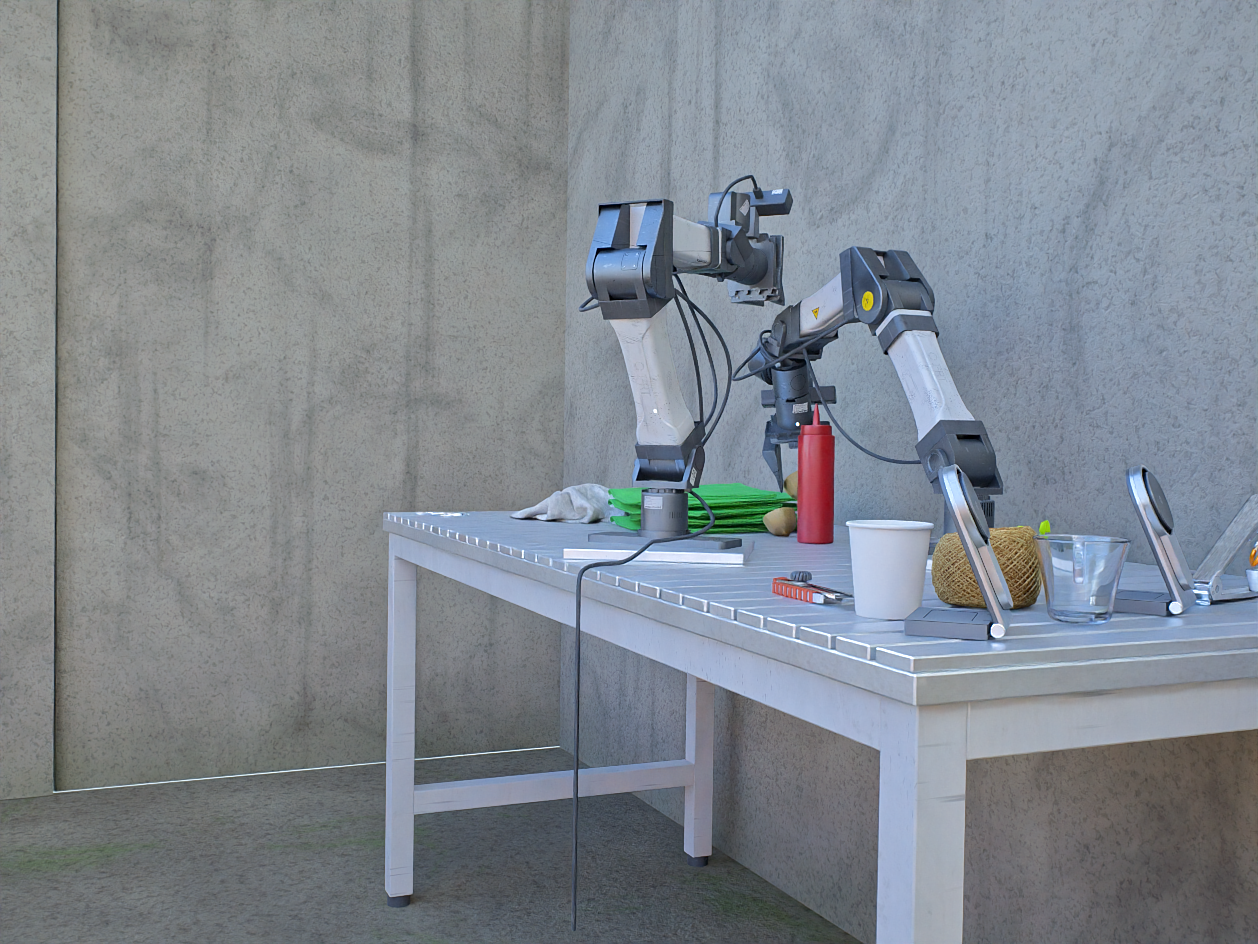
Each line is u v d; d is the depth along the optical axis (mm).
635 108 3263
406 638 2446
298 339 3411
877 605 1083
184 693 3317
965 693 909
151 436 3266
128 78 3220
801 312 1920
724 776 2804
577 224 3632
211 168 3308
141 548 3264
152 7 3238
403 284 3523
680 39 3023
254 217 3355
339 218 3446
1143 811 1712
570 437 3675
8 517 3109
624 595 1369
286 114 3381
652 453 1650
